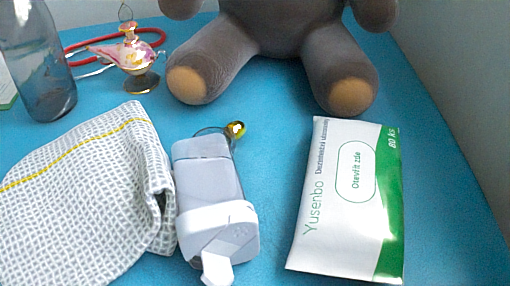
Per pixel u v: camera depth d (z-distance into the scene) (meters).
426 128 0.467
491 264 0.326
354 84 0.425
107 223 0.343
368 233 0.304
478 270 0.323
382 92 0.520
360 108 0.443
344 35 0.476
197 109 0.496
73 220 0.356
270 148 0.444
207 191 0.319
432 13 0.571
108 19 0.744
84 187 0.367
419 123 0.474
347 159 0.360
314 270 0.307
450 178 0.407
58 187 0.379
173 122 0.479
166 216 0.325
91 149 0.408
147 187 0.310
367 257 0.303
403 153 0.436
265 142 0.451
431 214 0.373
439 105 0.585
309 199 0.334
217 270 0.301
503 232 0.414
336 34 0.474
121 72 0.566
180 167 0.342
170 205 0.321
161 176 0.319
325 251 0.309
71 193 0.368
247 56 0.524
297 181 0.409
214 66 0.457
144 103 0.508
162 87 0.533
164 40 0.625
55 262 0.324
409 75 0.552
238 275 0.331
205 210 0.298
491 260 0.329
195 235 0.288
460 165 0.421
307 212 0.323
